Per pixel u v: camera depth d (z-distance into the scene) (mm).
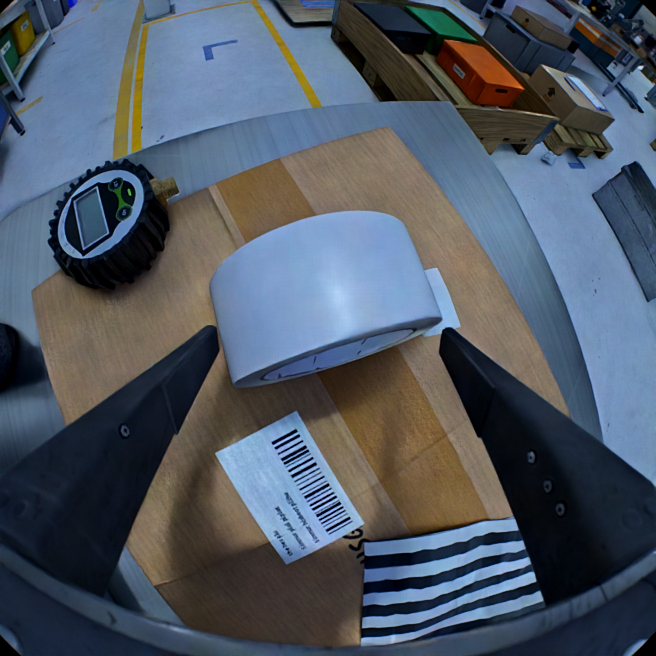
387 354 190
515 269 222
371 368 187
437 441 181
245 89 1374
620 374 1256
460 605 151
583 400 204
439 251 211
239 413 172
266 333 102
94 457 52
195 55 1433
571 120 1423
